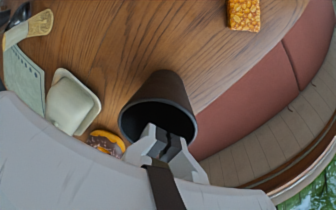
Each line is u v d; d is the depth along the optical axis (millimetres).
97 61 171
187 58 161
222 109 581
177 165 82
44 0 88
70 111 168
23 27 65
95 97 196
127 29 142
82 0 111
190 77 178
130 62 171
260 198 61
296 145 383
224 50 148
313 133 307
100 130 261
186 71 173
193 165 73
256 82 472
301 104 439
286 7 82
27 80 195
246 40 134
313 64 330
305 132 360
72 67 179
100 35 146
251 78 465
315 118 321
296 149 373
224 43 142
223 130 672
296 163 340
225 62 158
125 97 210
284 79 435
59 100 158
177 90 119
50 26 124
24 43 135
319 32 179
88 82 196
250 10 98
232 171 644
